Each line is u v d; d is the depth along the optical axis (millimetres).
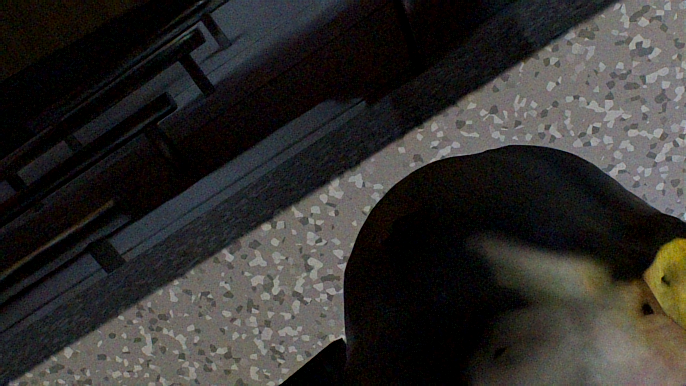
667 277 101
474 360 90
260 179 314
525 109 267
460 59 291
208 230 304
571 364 89
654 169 275
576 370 89
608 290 95
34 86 1199
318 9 692
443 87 281
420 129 270
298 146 459
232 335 296
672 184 277
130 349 298
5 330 511
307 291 290
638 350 93
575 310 92
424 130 270
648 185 277
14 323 509
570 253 96
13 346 329
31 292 537
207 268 287
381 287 100
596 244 98
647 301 95
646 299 95
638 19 258
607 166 275
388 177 275
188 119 656
